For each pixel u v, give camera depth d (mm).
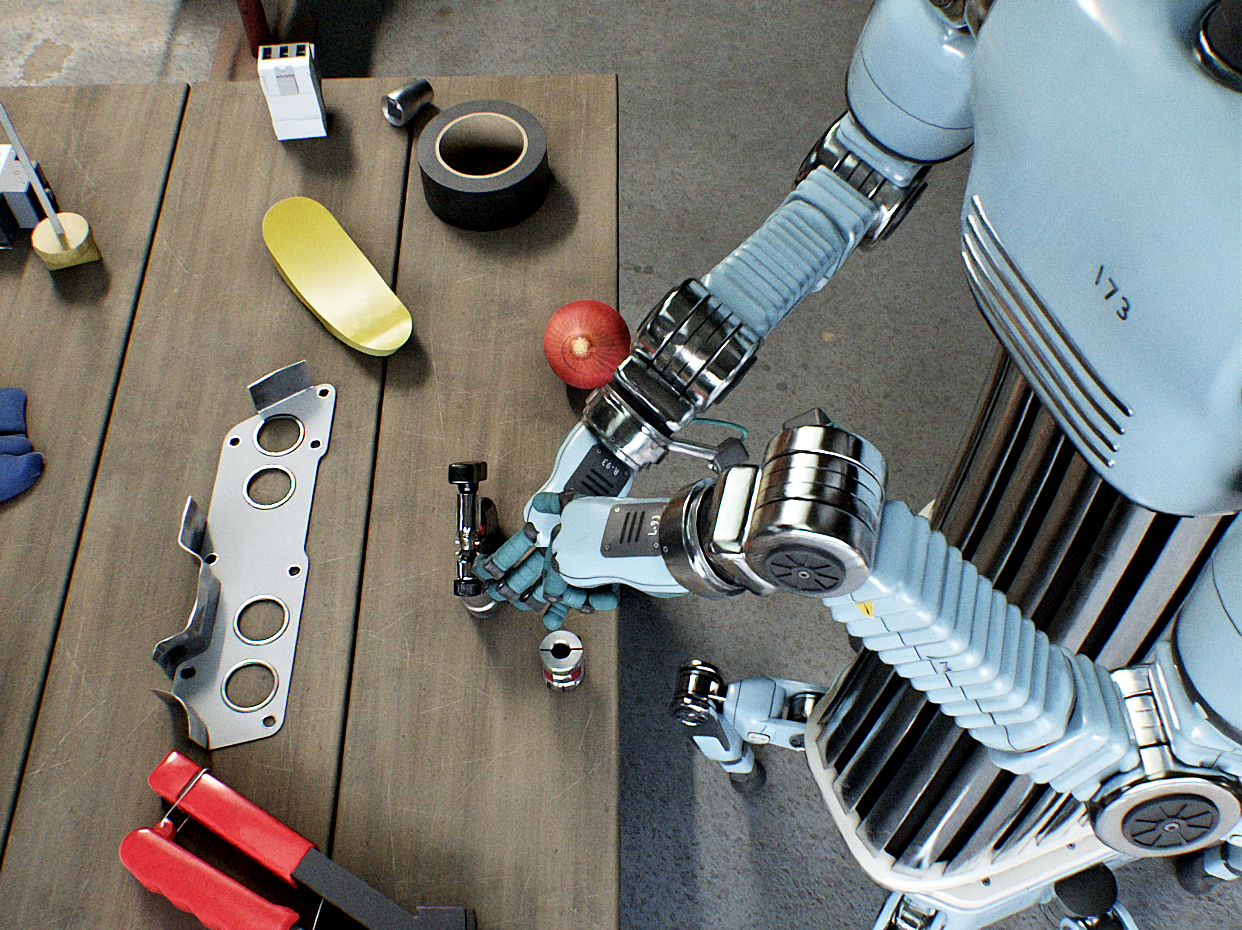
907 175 1119
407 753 999
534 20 2663
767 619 1955
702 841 1783
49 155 1338
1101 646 1118
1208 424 793
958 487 1202
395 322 1183
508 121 1285
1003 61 843
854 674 1461
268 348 1204
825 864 1764
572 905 937
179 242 1273
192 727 981
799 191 1119
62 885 951
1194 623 816
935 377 2181
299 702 1022
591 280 1240
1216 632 792
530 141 1268
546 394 1171
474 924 908
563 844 960
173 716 1017
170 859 930
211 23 2674
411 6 2691
